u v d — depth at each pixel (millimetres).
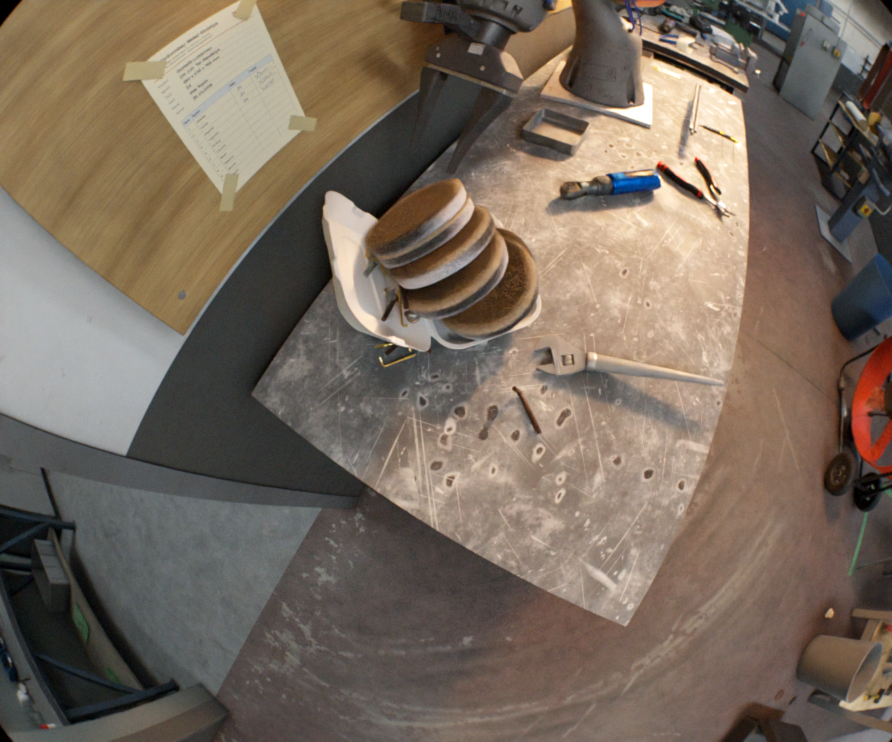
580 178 603
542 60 827
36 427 204
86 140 145
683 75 779
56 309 202
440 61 312
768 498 1069
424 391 496
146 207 248
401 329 477
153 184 242
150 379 363
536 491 437
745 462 1141
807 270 1383
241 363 516
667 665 916
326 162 442
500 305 449
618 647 986
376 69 400
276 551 1241
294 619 1139
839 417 1095
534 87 742
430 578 1165
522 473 446
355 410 498
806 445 1100
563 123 664
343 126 426
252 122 303
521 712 936
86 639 861
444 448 468
